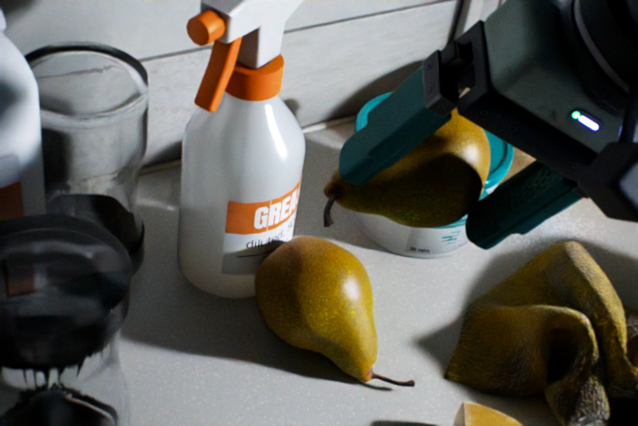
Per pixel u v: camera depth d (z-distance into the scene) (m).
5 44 0.547
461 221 0.755
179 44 0.754
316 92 0.870
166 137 0.808
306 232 0.784
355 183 0.495
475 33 0.452
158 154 0.815
